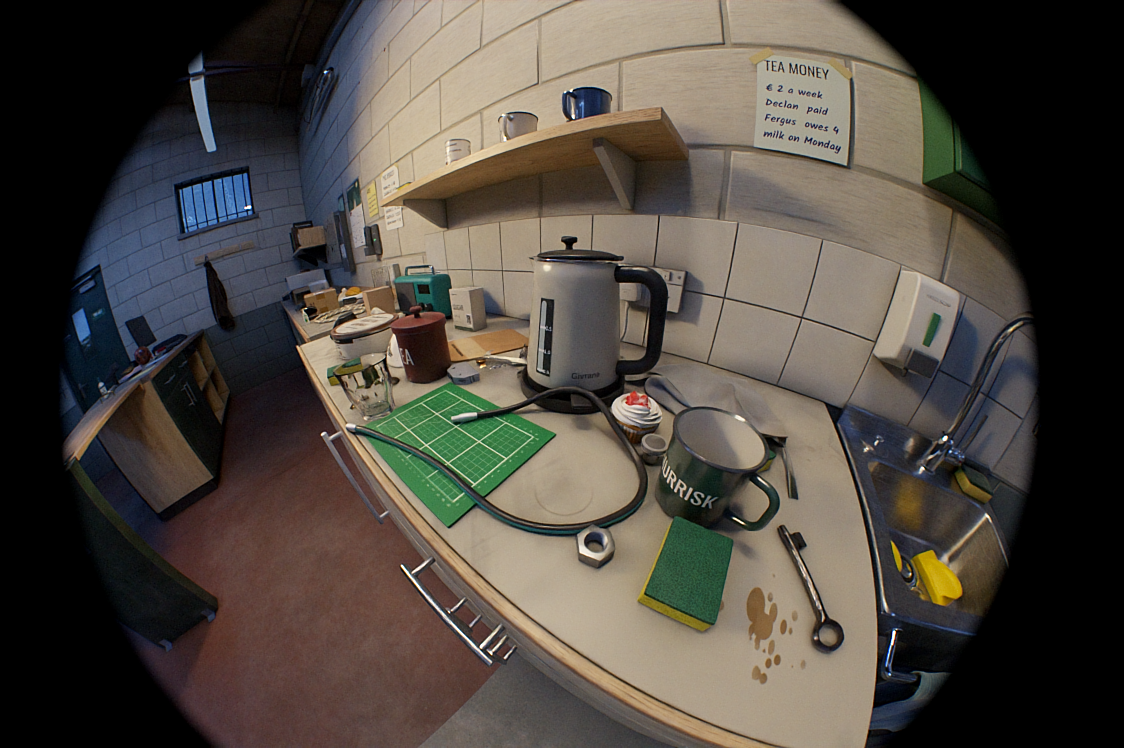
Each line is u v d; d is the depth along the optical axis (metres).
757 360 0.467
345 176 1.206
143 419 0.607
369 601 0.786
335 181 1.338
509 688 0.589
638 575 0.190
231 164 1.229
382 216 1.106
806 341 0.390
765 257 0.379
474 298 0.685
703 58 0.248
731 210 0.384
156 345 1.159
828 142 0.214
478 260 0.827
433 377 0.474
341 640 0.630
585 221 0.561
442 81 0.555
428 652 0.664
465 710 0.514
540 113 0.482
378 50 0.588
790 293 0.377
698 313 0.507
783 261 0.362
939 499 0.201
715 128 0.320
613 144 0.356
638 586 0.182
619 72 0.344
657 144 0.332
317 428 1.711
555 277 0.319
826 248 0.303
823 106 0.182
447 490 0.263
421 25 0.442
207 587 0.570
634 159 0.422
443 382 0.474
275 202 1.840
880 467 0.289
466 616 0.794
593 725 0.484
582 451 0.321
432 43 0.478
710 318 0.496
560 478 0.285
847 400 0.369
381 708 0.466
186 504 0.867
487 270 0.829
